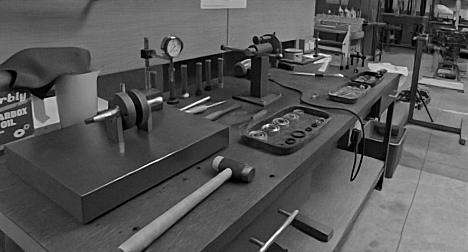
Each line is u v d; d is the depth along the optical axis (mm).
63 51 773
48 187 511
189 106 1013
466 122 3443
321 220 1461
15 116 659
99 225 476
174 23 1140
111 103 655
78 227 469
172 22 1131
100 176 511
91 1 854
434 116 3600
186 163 654
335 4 6392
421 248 1562
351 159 2087
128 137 661
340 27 3250
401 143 2316
